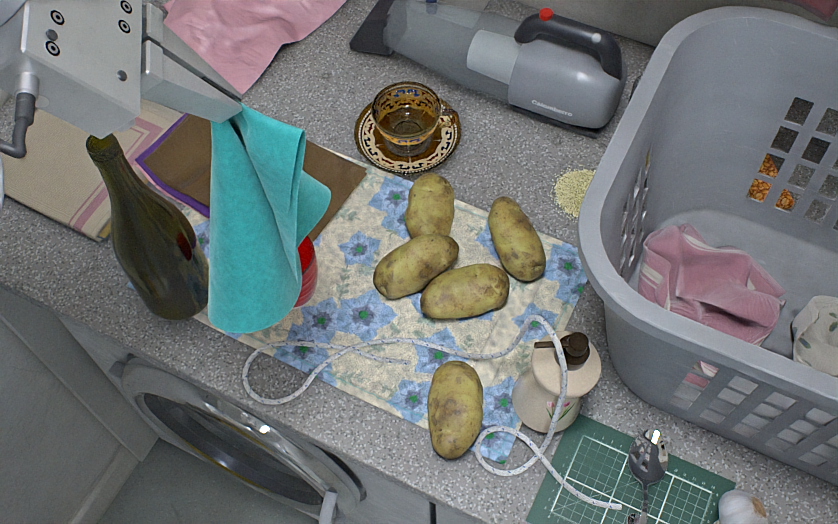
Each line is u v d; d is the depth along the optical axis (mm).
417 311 1016
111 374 1468
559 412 852
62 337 1504
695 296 1004
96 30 462
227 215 623
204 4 1223
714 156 1009
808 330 956
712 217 1069
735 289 989
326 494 1332
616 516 892
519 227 1004
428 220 1028
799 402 749
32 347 1438
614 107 1102
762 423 935
